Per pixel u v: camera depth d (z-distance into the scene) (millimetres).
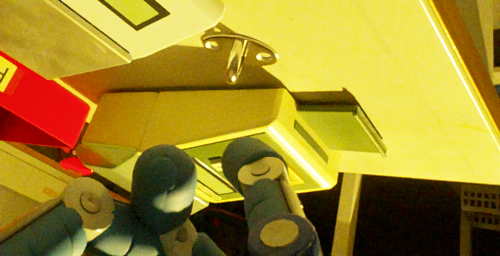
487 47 359
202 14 252
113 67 406
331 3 234
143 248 135
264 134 318
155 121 383
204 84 371
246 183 142
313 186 378
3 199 2472
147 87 420
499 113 296
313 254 107
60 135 492
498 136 292
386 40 244
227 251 4654
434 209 2934
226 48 305
